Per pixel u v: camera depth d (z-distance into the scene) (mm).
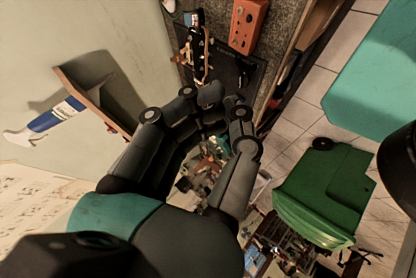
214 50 536
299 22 310
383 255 1869
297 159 1812
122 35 565
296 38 341
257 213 5477
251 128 89
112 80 638
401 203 95
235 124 89
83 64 533
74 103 475
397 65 187
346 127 286
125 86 697
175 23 591
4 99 447
